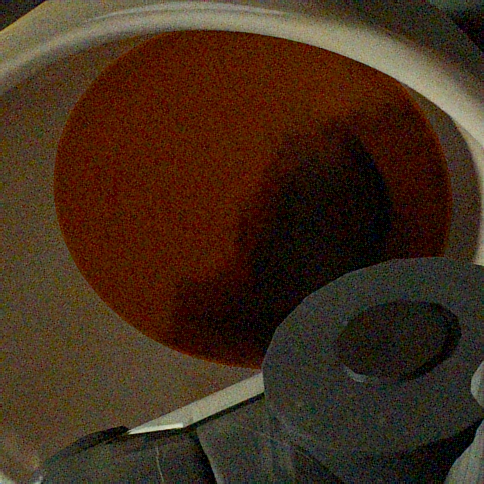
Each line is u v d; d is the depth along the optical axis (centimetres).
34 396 11.6
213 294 12.7
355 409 6.2
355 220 11.9
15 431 11.2
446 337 6.4
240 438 6.4
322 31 7.7
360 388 6.3
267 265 12.4
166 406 12.6
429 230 11.7
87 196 12.1
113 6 7.8
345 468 6.1
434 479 6.0
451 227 11.5
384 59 7.8
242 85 11.0
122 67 11.0
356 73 10.7
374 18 7.7
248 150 11.5
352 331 6.8
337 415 6.2
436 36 8.0
